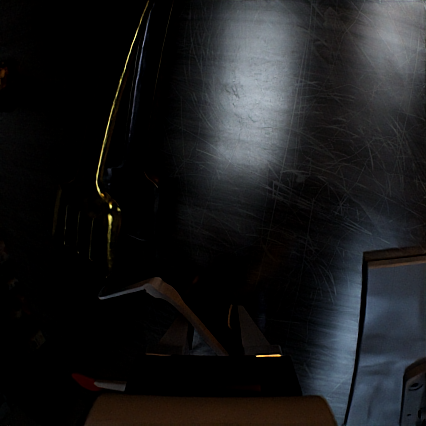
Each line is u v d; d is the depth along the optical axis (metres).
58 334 0.404
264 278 0.214
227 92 0.162
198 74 0.162
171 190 0.205
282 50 0.142
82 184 0.154
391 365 0.204
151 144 0.194
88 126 0.145
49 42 0.180
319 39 0.133
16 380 1.356
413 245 0.165
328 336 0.221
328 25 0.127
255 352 0.156
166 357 0.142
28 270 0.341
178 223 0.216
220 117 0.171
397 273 0.167
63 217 0.165
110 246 0.161
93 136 0.145
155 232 0.221
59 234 0.170
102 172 0.151
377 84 0.133
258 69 0.151
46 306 0.370
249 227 0.198
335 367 0.236
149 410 0.051
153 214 0.215
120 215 0.156
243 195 0.189
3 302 1.937
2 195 0.288
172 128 0.184
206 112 0.172
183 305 0.189
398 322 0.183
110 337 0.336
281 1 0.129
